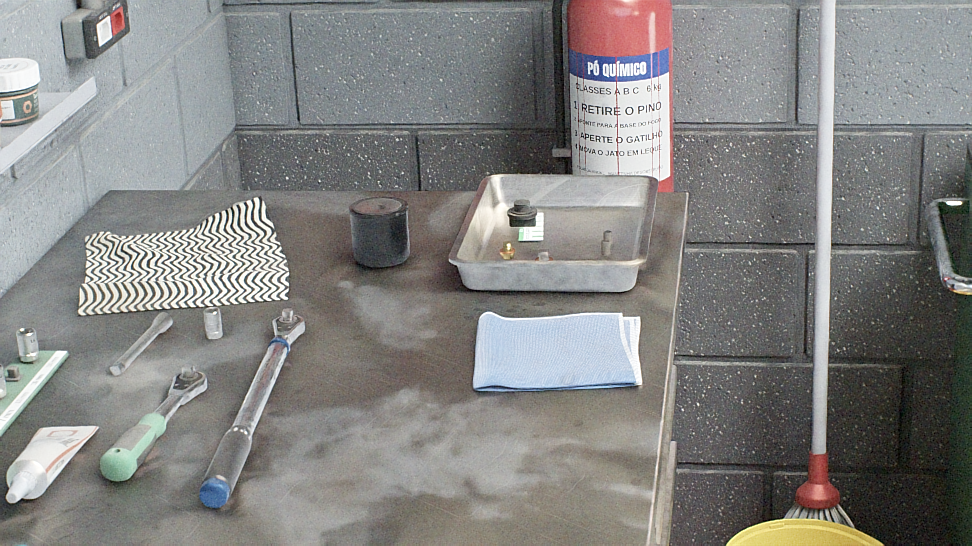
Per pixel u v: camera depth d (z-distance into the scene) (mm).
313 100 2880
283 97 2886
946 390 2911
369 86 2857
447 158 2884
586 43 2601
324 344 1831
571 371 1729
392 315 1893
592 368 1732
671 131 2683
